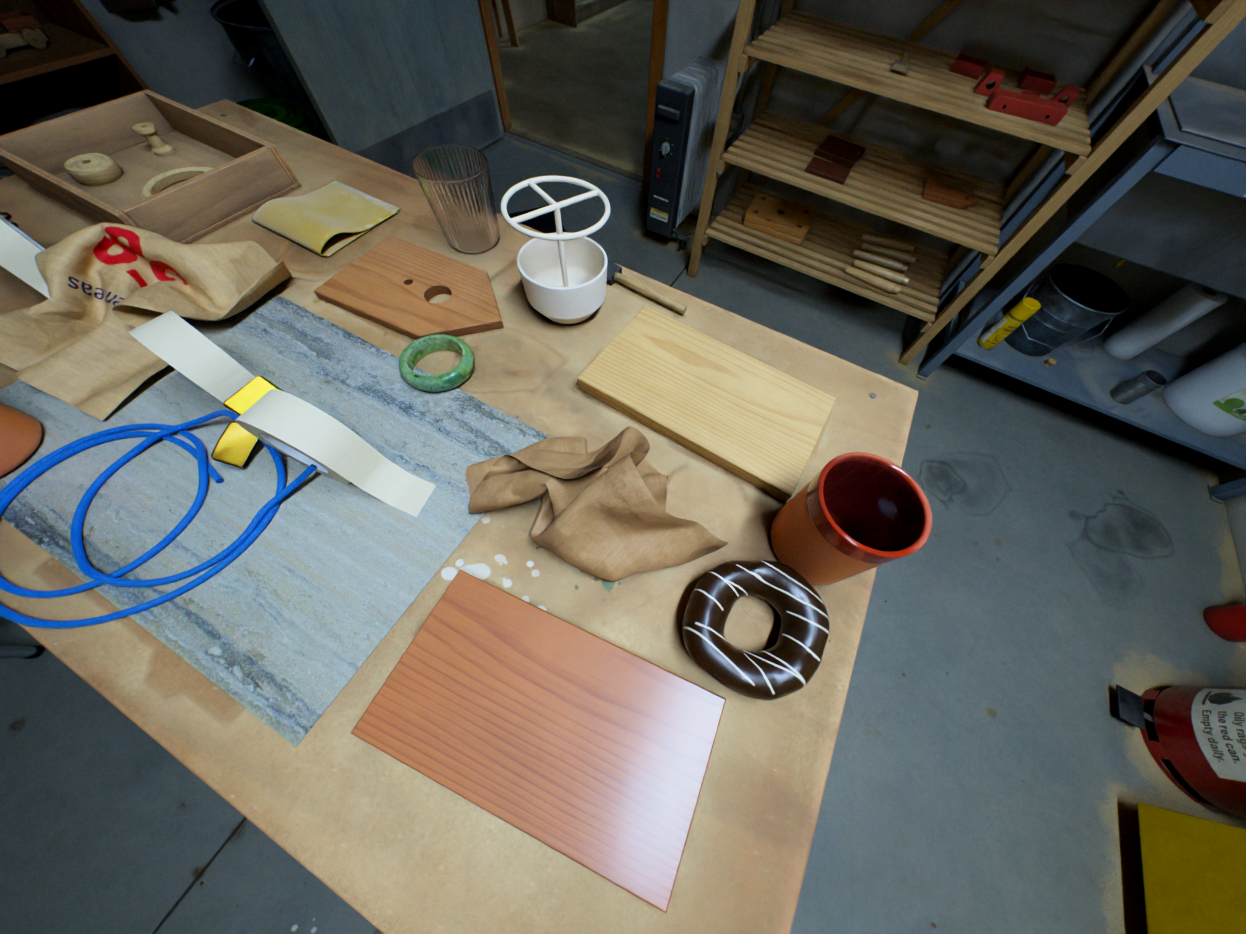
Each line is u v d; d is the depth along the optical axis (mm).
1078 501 1431
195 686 278
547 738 264
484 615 297
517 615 298
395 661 295
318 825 249
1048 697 1112
